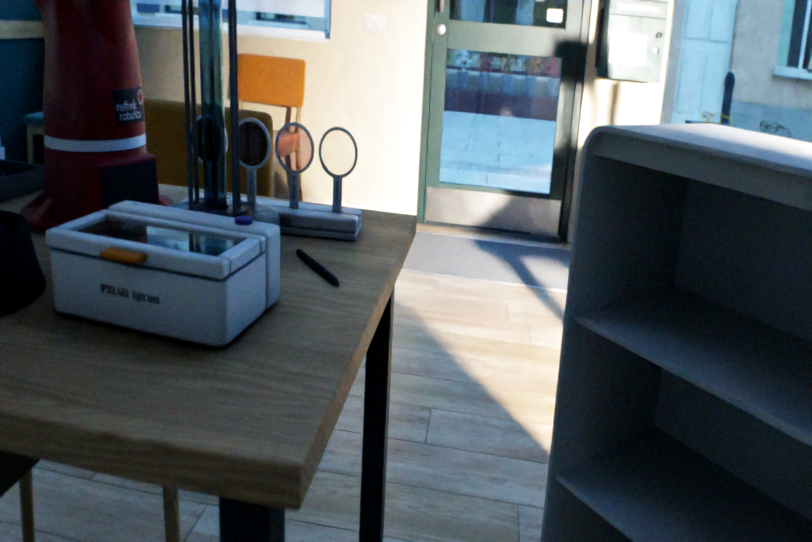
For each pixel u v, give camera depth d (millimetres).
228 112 1435
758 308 1251
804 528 1168
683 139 999
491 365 2505
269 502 429
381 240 896
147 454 436
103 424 445
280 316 635
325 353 569
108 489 1679
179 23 4406
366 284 734
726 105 5634
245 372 528
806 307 1171
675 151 1009
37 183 989
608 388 1335
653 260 1340
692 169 987
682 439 1420
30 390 474
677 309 1275
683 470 1324
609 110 3994
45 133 830
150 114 1490
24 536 1325
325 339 595
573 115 4060
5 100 4010
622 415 1390
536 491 1817
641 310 1255
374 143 4249
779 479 1236
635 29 3660
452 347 2625
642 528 1152
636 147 1069
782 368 1056
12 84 4061
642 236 1297
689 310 1275
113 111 827
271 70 4114
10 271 593
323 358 560
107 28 816
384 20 4069
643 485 1269
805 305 1172
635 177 1242
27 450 451
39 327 570
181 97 4376
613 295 1277
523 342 2724
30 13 4169
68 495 1640
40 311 600
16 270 600
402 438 2004
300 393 504
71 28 800
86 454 443
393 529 1634
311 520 1641
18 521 1533
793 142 1126
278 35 4173
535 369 2504
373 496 1093
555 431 1253
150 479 439
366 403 1059
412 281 3299
